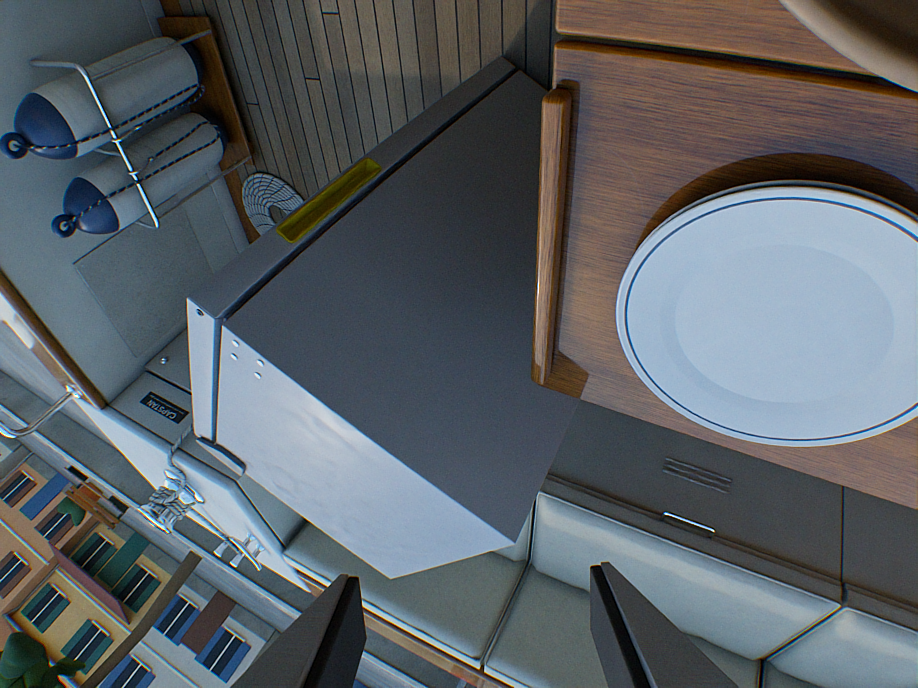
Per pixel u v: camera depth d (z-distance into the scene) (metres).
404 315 0.652
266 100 1.468
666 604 1.378
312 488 0.781
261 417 0.678
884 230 0.293
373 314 0.634
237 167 1.731
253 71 1.416
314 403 0.564
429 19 1.095
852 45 0.169
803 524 1.216
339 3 1.162
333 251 0.653
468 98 0.936
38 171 1.249
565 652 1.422
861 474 0.453
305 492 0.815
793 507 1.250
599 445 1.425
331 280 0.631
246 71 1.428
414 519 0.661
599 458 1.396
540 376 0.540
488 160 0.871
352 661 0.083
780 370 0.403
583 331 0.501
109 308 1.539
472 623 1.486
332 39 1.236
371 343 0.614
